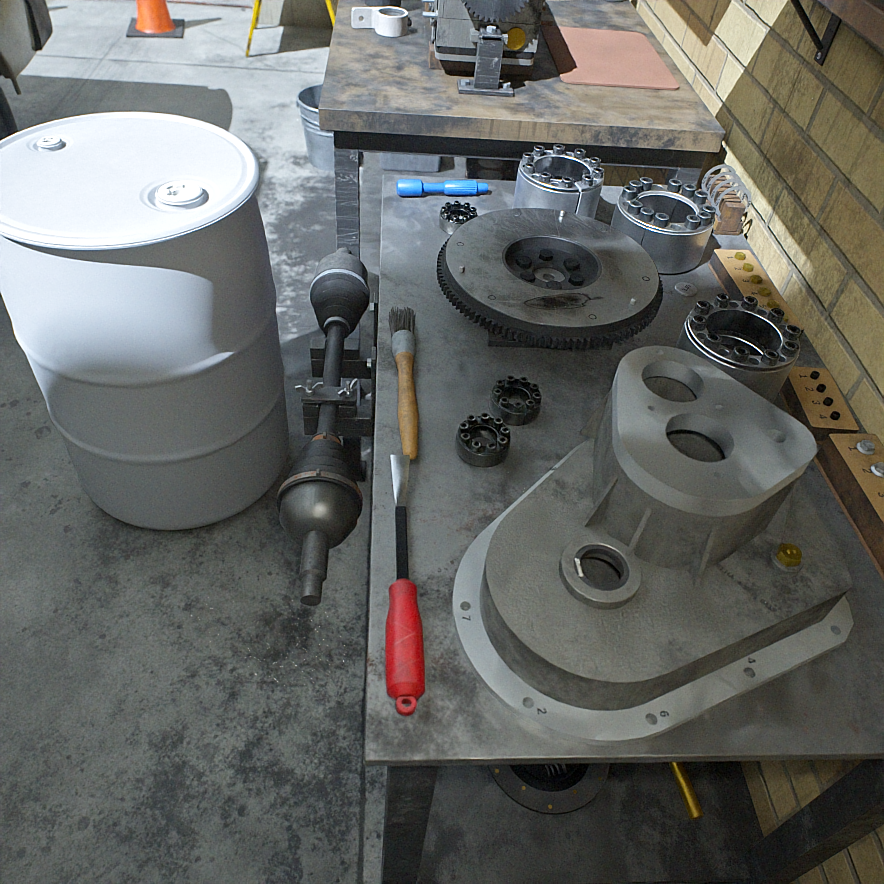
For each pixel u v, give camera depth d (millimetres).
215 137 1346
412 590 600
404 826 695
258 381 1447
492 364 841
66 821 1195
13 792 1219
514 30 1179
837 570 601
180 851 1177
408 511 682
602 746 542
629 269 870
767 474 547
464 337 872
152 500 1496
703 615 561
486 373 829
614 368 853
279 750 1299
